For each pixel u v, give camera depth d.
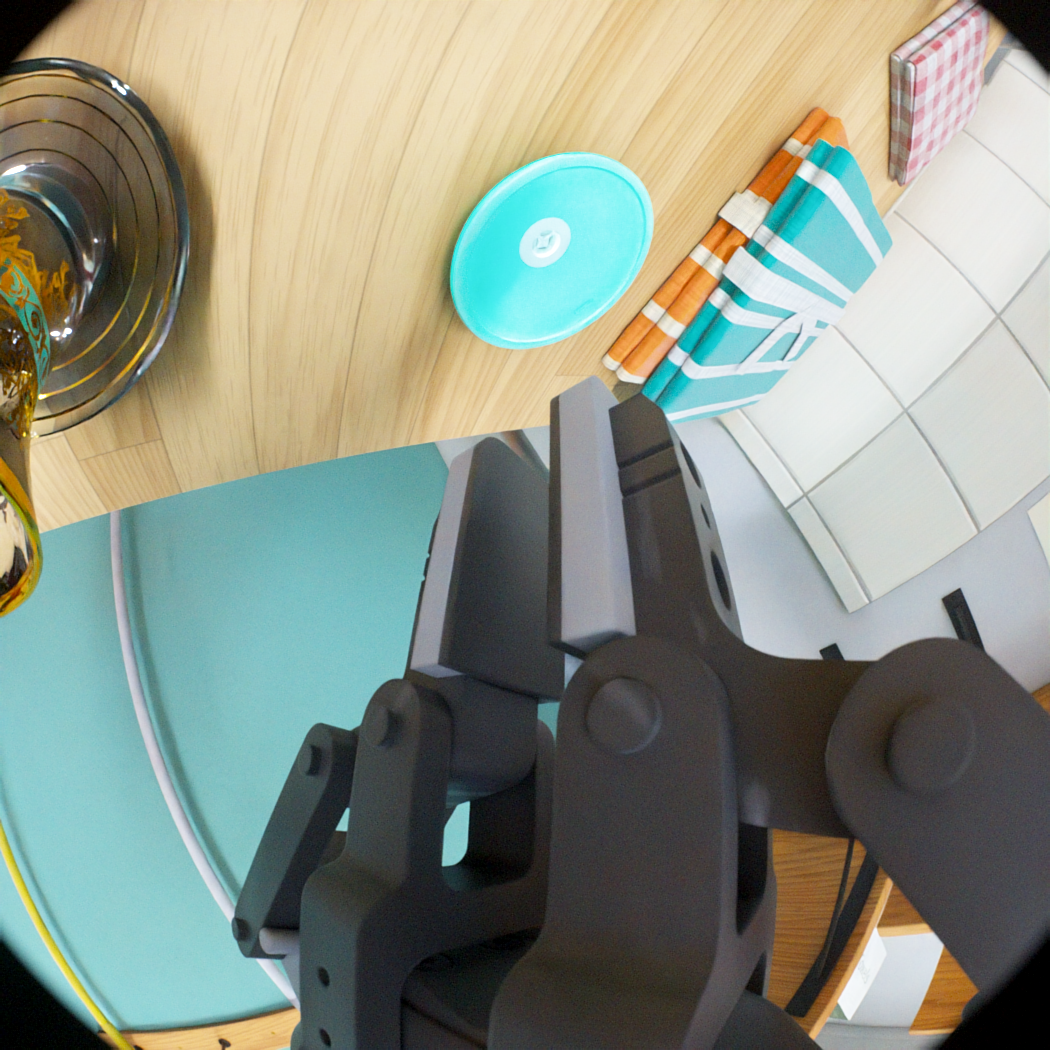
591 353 0.236
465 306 0.133
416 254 0.124
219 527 0.672
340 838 0.050
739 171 0.142
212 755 0.454
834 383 0.328
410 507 0.908
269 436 0.157
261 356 0.123
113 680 0.416
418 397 0.193
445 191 0.107
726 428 0.453
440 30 0.054
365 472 0.905
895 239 0.224
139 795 0.340
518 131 0.096
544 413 0.271
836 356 0.318
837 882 0.237
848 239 0.154
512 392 0.231
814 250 0.153
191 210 0.065
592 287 0.155
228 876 0.343
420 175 0.097
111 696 0.400
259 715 0.534
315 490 0.821
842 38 0.059
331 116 0.066
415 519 0.896
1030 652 0.172
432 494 0.954
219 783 0.433
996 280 0.152
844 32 0.054
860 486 0.330
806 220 0.129
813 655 0.406
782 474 0.401
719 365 0.226
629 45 0.072
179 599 0.562
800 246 0.146
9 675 0.270
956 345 0.211
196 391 0.115
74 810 0.241
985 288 0.165
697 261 0.185
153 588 0.542
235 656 0.567
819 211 0.124
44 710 0.297
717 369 0.230
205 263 0.081
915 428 0.269
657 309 0.209
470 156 0.098
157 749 0.372
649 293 0.208
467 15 0.052
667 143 0.117
